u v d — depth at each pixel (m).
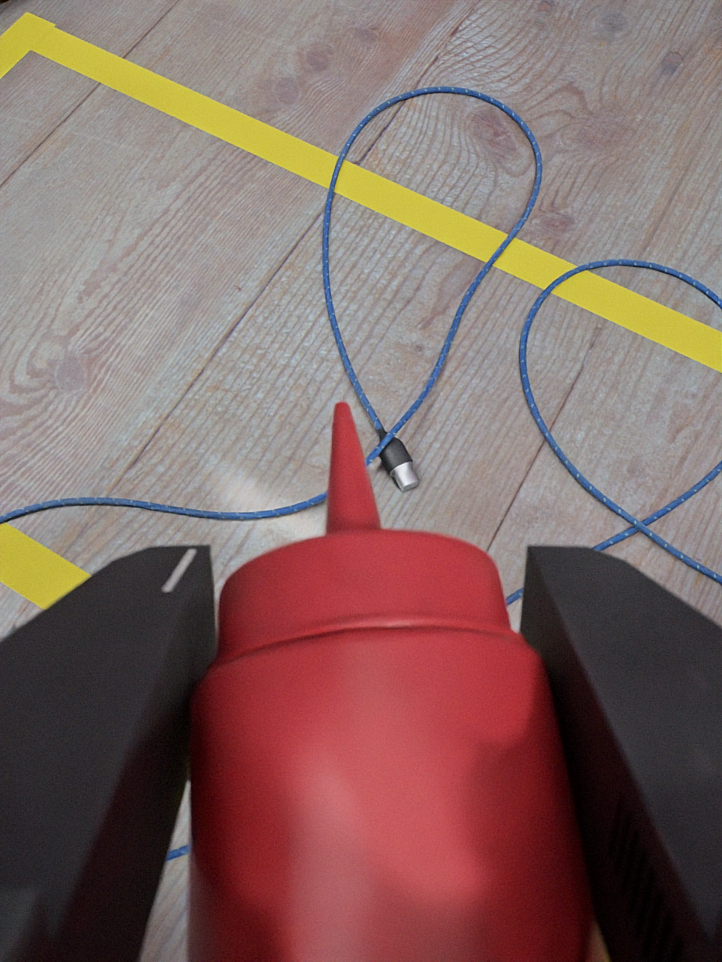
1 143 0.455
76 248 0.427
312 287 0.419
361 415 0.390
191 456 0.380
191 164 0.451
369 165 0.452
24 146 0.455
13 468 0.376
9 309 0.411
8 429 0.384
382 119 0.466
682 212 0.442
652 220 0.440
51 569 0.357
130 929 0.082
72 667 0.095
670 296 0.420
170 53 0.485
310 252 0.428
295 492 0.373
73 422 0.386
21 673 0.094
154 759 0.092
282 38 0.492
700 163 0.456
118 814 0.078
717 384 0.399
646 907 0.074
